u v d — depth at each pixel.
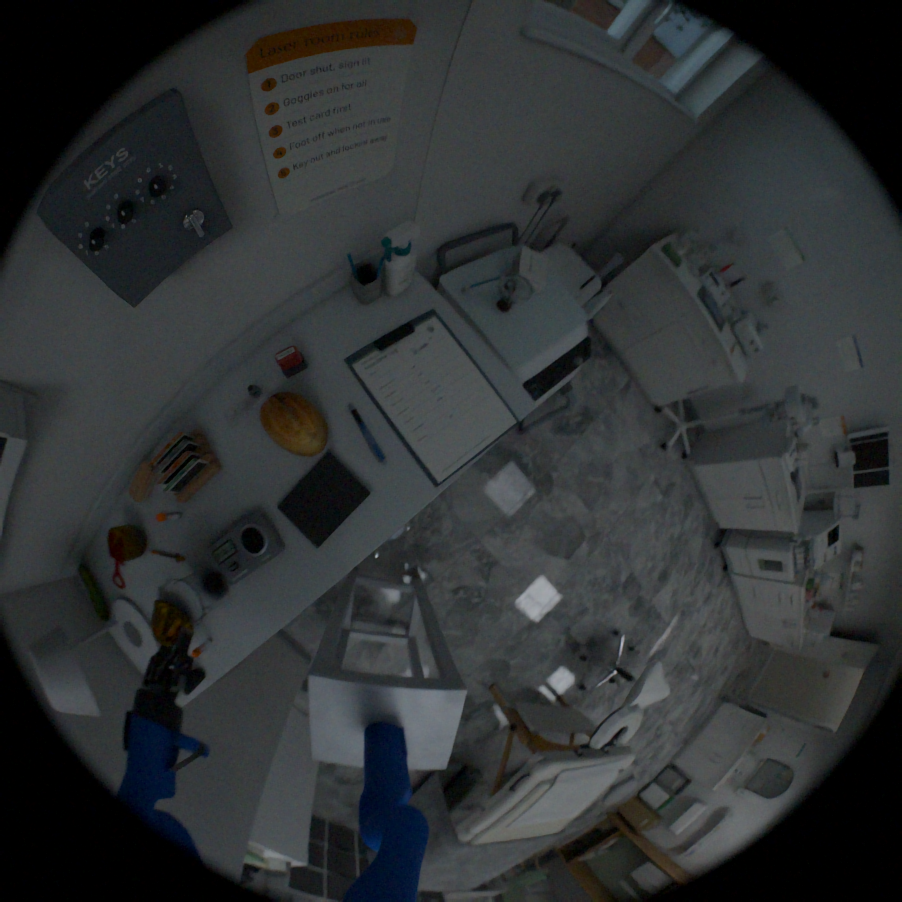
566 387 1.034
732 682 2.030
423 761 0.465
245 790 0.267
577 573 1.602
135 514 0.394
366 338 0.577
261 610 0.455
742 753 0.976
